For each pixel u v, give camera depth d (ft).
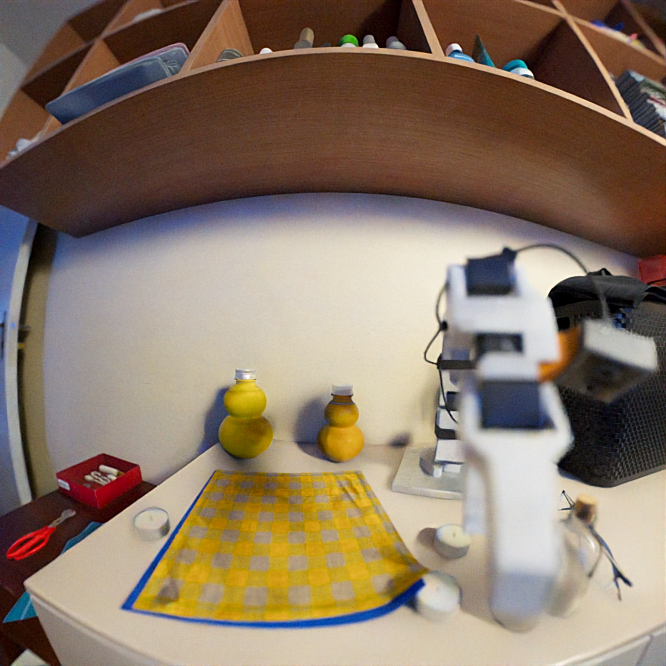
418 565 0.478
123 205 1.467
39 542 0.638
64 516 0.867
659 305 0.579
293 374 1.624
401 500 0.876
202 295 1.675
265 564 0.499
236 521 0.680
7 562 0.468
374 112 0.884
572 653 0.172
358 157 1.254
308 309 1.637
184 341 1.667
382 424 1.587
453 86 0.652
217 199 1.671
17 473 1.289
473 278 0.401
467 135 0.922
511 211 1.529
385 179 1.459
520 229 1.594
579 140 0.687
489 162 1.081
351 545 0.606
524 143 0.847
